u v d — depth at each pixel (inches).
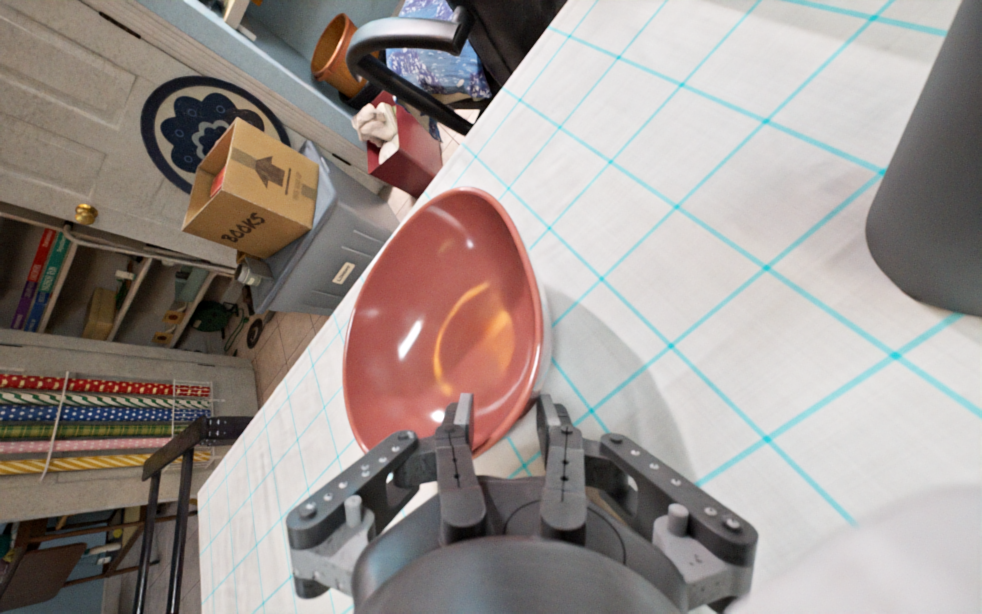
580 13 10.93
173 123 53.47
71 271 88.75
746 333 6.78
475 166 12.29
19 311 76.42
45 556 77.07
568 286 9.21
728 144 7.67
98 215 57.40
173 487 67.01
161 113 52.32
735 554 3.84
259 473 16.63
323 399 14.78
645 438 7.42
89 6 43.30
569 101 10.47
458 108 37.20
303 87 57.97
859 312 5.93
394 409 10.24
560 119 10.52
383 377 10.70
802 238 6.58
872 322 5.82
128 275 82.66
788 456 6.07
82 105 48.67
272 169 49.53
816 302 6.28
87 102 48.52
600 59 10.13
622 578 2.50
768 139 7.24
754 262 6.94
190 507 101.18
